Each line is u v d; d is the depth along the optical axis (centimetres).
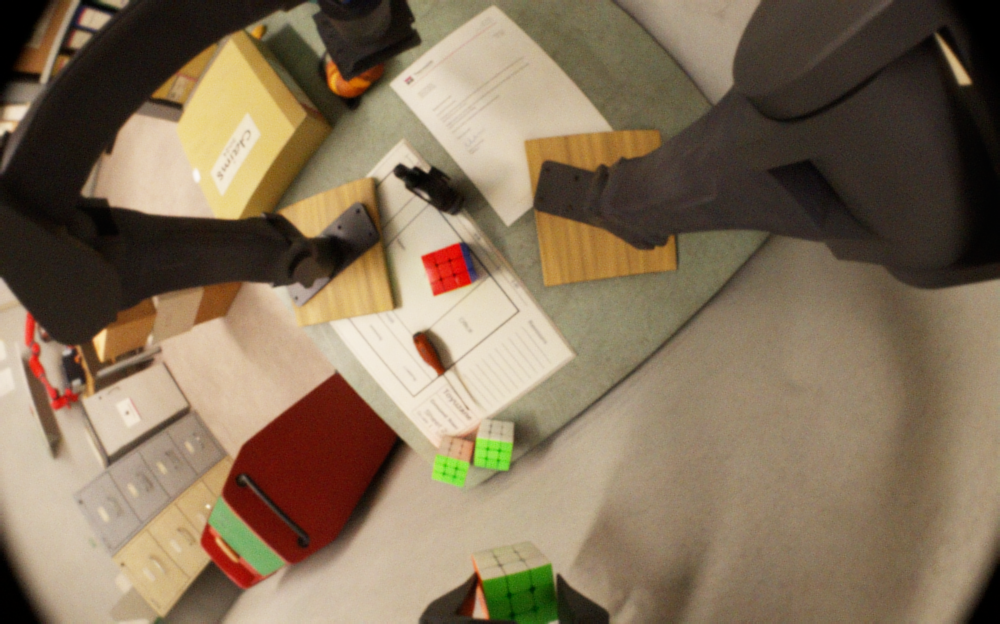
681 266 42.1
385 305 45.0
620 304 44.1
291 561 60.5
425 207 42.7
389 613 37.6
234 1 7.0
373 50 23.7
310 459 91.6
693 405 32.6
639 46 34.2
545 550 31.6
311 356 148.5
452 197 33.5
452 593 16.4
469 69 37.0
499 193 41.4
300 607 58.1
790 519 14.2
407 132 40.1
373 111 39.4
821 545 10.6
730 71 28.3
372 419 132.4
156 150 122.8
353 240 41.9
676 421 33.0
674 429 32.3
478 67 36.8
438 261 38.8
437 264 40.1
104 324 9.0
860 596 5.5
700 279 42.2
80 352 85.8
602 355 46.1
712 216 13.1
